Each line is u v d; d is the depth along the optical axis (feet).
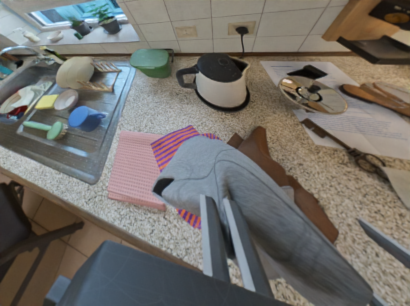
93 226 2.442
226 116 1.383
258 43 1.761
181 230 0.899
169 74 1.945
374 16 1.105
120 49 2.550
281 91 1.316
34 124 1.773
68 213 2.650
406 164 0.901
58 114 1.910
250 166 0.353
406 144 0.968
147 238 0.905
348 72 1.450
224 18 1.572
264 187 0.301
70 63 2.188
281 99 1.365
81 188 1.193
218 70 1.199
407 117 1.068
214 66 1.244
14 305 1.657
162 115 1.545
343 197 0.858
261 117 1.306
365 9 1.133
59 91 2.290
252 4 1.379
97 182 1.200
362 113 1.157
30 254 2.354
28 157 1.509
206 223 0.225
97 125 1.624
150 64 1.697
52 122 1.826
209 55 1.380
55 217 2.647
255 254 0.185
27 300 2.015
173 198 0.346
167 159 1.202
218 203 0.269
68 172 1.304
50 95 2.132
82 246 2.293
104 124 1.631
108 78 2.266
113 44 2.466
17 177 1.382
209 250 0.187
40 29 3.753
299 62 1.676
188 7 1.555
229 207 0.255
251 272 0.166
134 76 2.147
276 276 0.533
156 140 1.319
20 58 3.724
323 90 1.244
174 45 2.137
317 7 1.276
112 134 1.495
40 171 1.376
